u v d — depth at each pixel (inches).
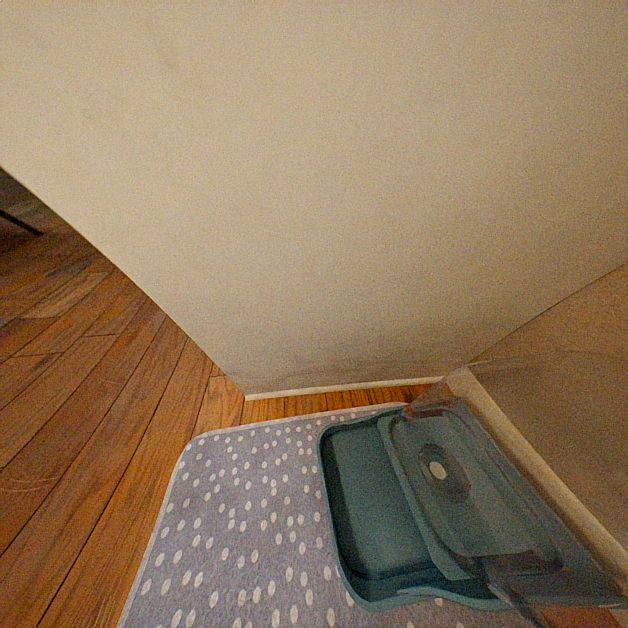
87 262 43.41
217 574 15.40
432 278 11.00
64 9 5.07
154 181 6.83
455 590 12.09
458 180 7.55
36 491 19.71
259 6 4.95
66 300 35.89
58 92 5.73
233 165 6.57
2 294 37.13
